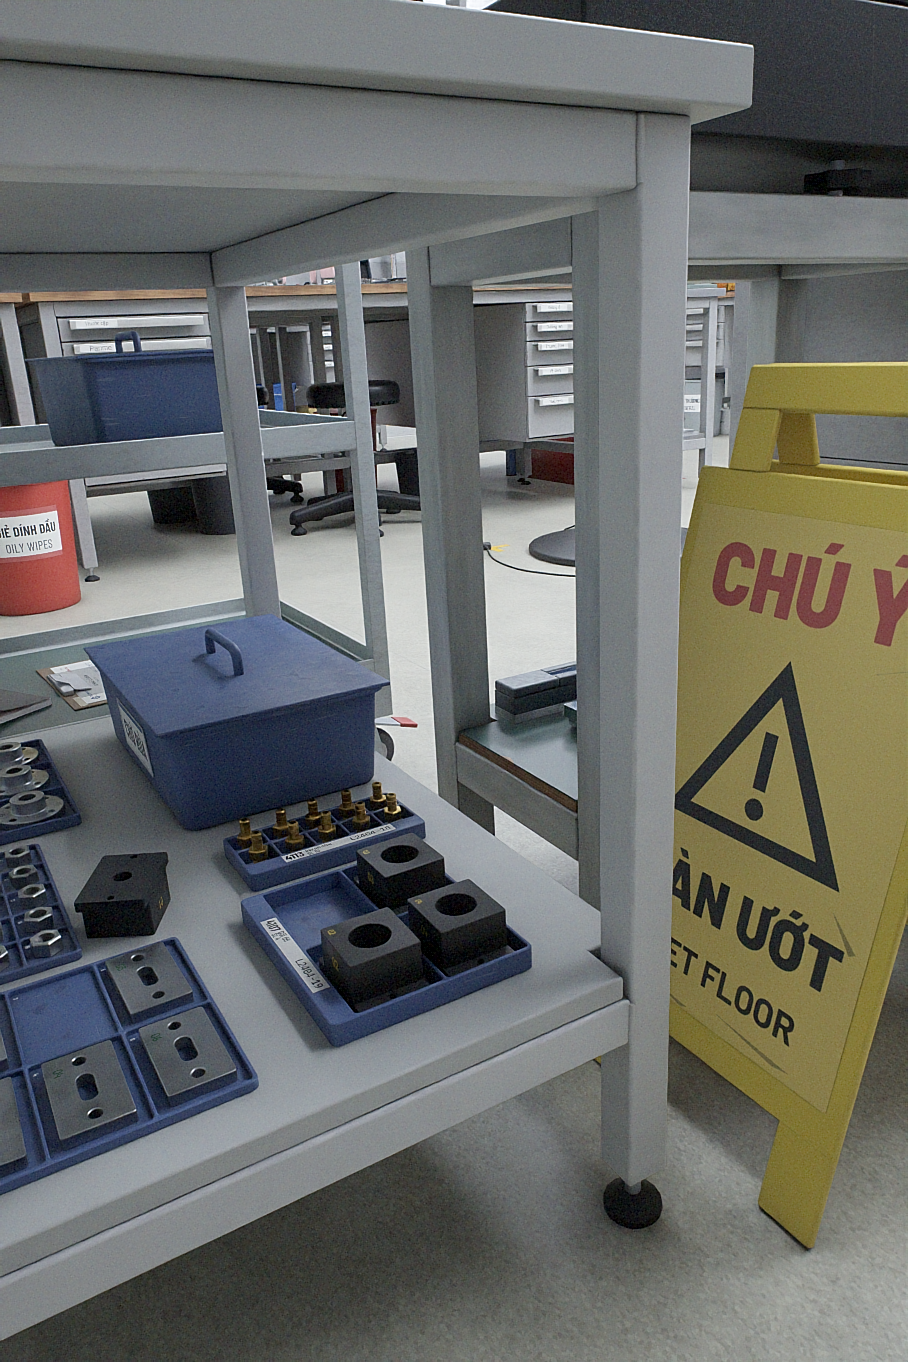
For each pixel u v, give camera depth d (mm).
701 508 813
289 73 392
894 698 661
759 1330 649
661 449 550
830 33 746
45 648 1650
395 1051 595
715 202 776
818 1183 695
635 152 493
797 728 725
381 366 4526
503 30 422
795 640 729
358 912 737
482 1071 606
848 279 1353
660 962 664
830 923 695
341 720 917
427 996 625
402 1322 666
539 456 4505
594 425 797
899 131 807
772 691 745
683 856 813
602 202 525
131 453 1181
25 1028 627
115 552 3354
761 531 760
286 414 1568
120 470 1180
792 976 720
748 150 785
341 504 3533
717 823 784
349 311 1269
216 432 1331
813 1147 699
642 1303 671
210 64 374
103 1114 542
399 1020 619
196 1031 604
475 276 899
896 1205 735
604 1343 646
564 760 1029
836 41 751
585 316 779
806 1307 663
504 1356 641
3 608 2575
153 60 365
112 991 660
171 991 643
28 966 684
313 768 918
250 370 1122
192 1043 597
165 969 667
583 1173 778
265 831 848
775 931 734
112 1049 592
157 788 944
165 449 1199
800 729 722
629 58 455
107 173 384
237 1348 655
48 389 1408
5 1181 506
